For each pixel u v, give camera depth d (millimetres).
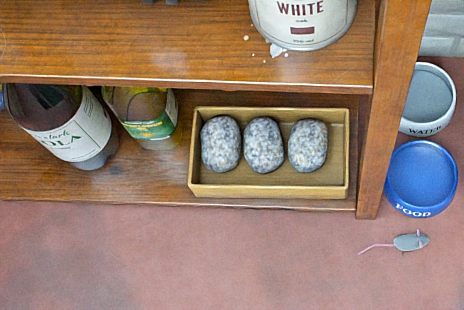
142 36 648
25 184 1083
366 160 830
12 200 1137
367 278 1090
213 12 656
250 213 1126
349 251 1104
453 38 1151
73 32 650
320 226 1118
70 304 1080
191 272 1095
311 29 605
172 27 651
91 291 1087
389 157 816
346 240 1110
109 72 636
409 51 559
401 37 538
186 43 645
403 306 1075
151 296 1083
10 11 658
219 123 1054
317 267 1096
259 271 1095
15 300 1083
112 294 1085
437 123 1130
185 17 654
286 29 606
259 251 1105
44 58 641
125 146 1102
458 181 1141
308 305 1077
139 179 1084
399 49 557
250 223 1121
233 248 1107
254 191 1032
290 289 1085
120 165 1092
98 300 1082
